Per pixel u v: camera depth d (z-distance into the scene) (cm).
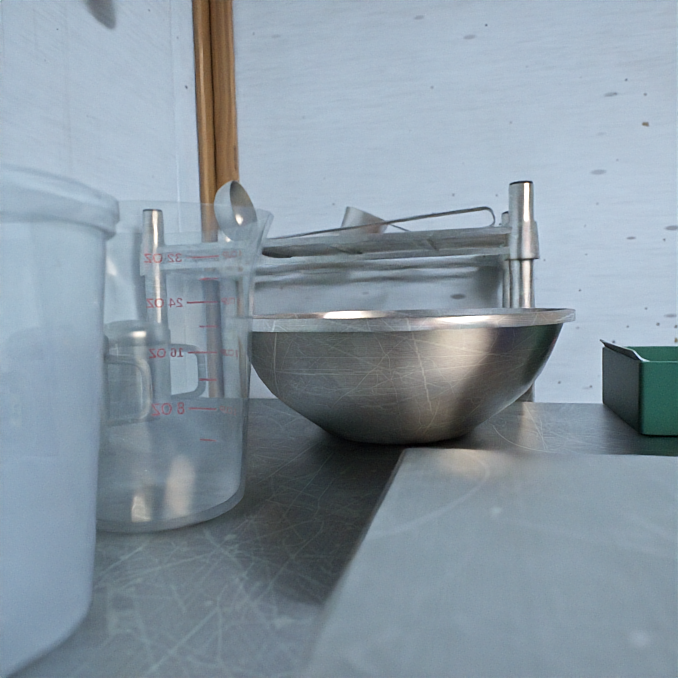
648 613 9.8
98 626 19.0
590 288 80.6
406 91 84.9
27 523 28.3
